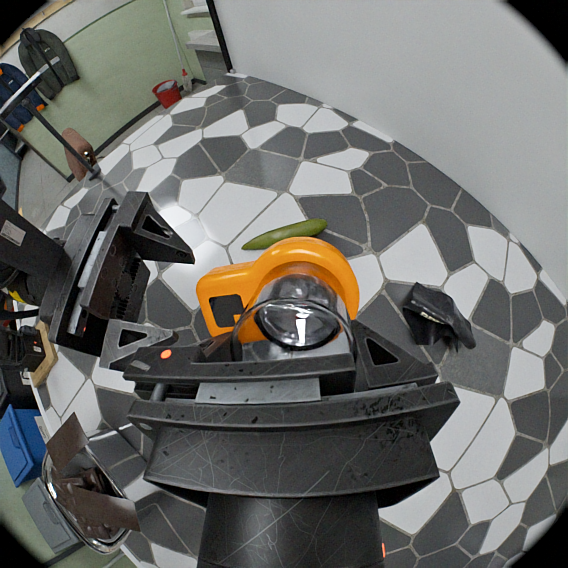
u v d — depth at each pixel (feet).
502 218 1.382
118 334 0.424
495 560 0.595
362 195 1.625
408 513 0.946
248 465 0.169
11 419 2.170
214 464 0.172
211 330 0.600
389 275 1.426
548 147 0.731
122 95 5.997
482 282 1.315
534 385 1.027
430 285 1.368
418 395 0.183
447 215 1.495
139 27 4.377
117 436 1.251
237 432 0.198
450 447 1.044
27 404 2.921
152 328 0.446
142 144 2.218
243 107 2.153
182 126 2.197
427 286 1.369
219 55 2.965
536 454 0.853
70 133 2.876
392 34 0.981
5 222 0.249
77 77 4.214
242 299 0.551
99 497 0.768
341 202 1.627
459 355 1.210
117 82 5.490
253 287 0.536
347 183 1.672
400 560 0.816
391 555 0.846
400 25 0.884
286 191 1.713
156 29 4.796
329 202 1.638
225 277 0.545
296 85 2.065
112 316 0.504
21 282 0.381
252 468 0.167
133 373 0.260
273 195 1.716
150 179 1.984
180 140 2.111
